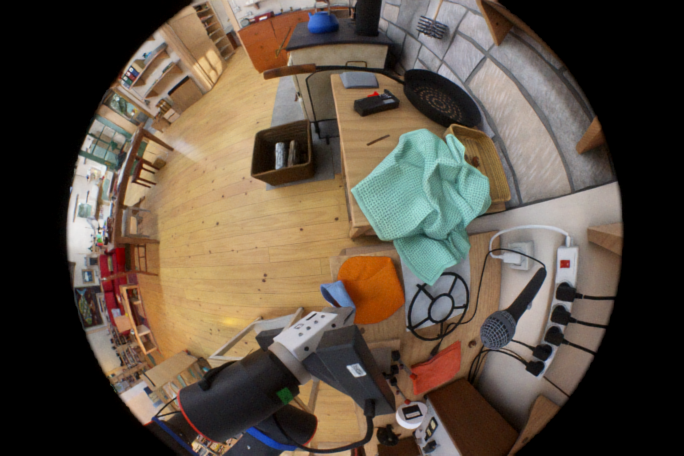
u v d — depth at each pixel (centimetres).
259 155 92.8
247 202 109.8
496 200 24.0
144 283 102.3
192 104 123.0
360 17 22.9
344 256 31.7
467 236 31.6
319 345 9.4
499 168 25.8
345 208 109.3
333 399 97.1
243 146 113.6
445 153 24.2
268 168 106.3
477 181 23.3
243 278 105.7
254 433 7.2
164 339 96.2
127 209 64.5
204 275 105.4
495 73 12.8
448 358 28.7
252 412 6.6
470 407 14.7
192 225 108.6
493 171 28.2
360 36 34.6
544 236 16.1
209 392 5.8
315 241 107.8
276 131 91.6
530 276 20.2
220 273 105.7
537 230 18.3
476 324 30.2
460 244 30.2
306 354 14.7
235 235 108.0
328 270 106.4
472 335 30.0
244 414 5.9
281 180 102.4
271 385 9.9
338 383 9.5
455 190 26.1
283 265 106.6
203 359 96.1
